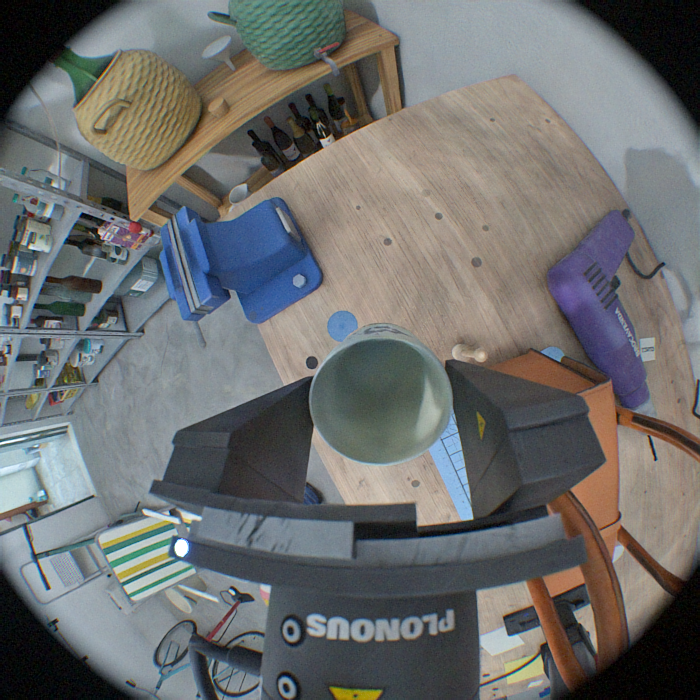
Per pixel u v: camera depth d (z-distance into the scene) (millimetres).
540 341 296
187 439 77
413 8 320
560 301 259
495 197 306
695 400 212
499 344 310
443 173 322
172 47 437
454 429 321
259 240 306
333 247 360
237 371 1386
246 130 954
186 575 1174
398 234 339
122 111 370
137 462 1657
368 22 458
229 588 1478
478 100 301
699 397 211
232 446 75
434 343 330
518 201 298
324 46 440
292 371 375
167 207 1123
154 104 414
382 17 424
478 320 316
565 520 81
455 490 319
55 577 994
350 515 51
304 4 304
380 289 345
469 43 306
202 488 61
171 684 1012
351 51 472
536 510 73
